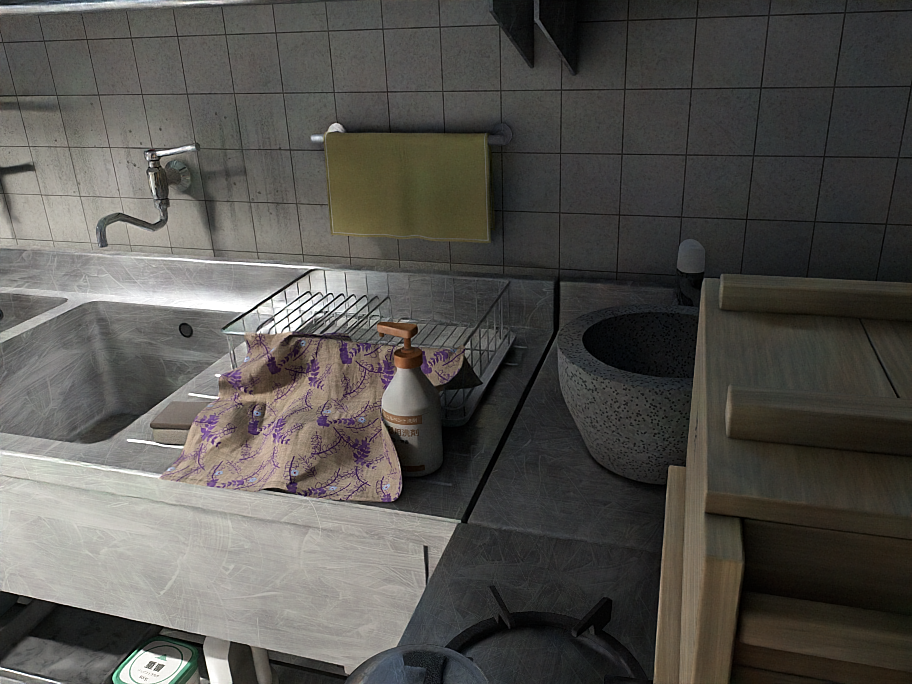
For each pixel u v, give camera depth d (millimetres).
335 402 1042
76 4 1152
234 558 1023
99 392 1656
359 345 1048
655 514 863
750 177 1210
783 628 326
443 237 1320
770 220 1226
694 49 1163
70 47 1475
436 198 1296
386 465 957
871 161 1152
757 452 370
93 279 1631
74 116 1533
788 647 329
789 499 335
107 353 1649
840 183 1175
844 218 1193
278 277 1493
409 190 1313
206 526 1015
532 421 1067
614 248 1317
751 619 330
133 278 1599
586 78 1224
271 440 992
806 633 324
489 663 676
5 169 1635
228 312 1520
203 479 962
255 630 1067
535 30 1219
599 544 825
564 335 957
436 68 1287
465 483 934
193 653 1375
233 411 1046
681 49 1168
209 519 1009
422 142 1270
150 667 1348
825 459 363
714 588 326
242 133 1439
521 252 1368
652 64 1188
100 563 1110
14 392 1446
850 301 514
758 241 1243
